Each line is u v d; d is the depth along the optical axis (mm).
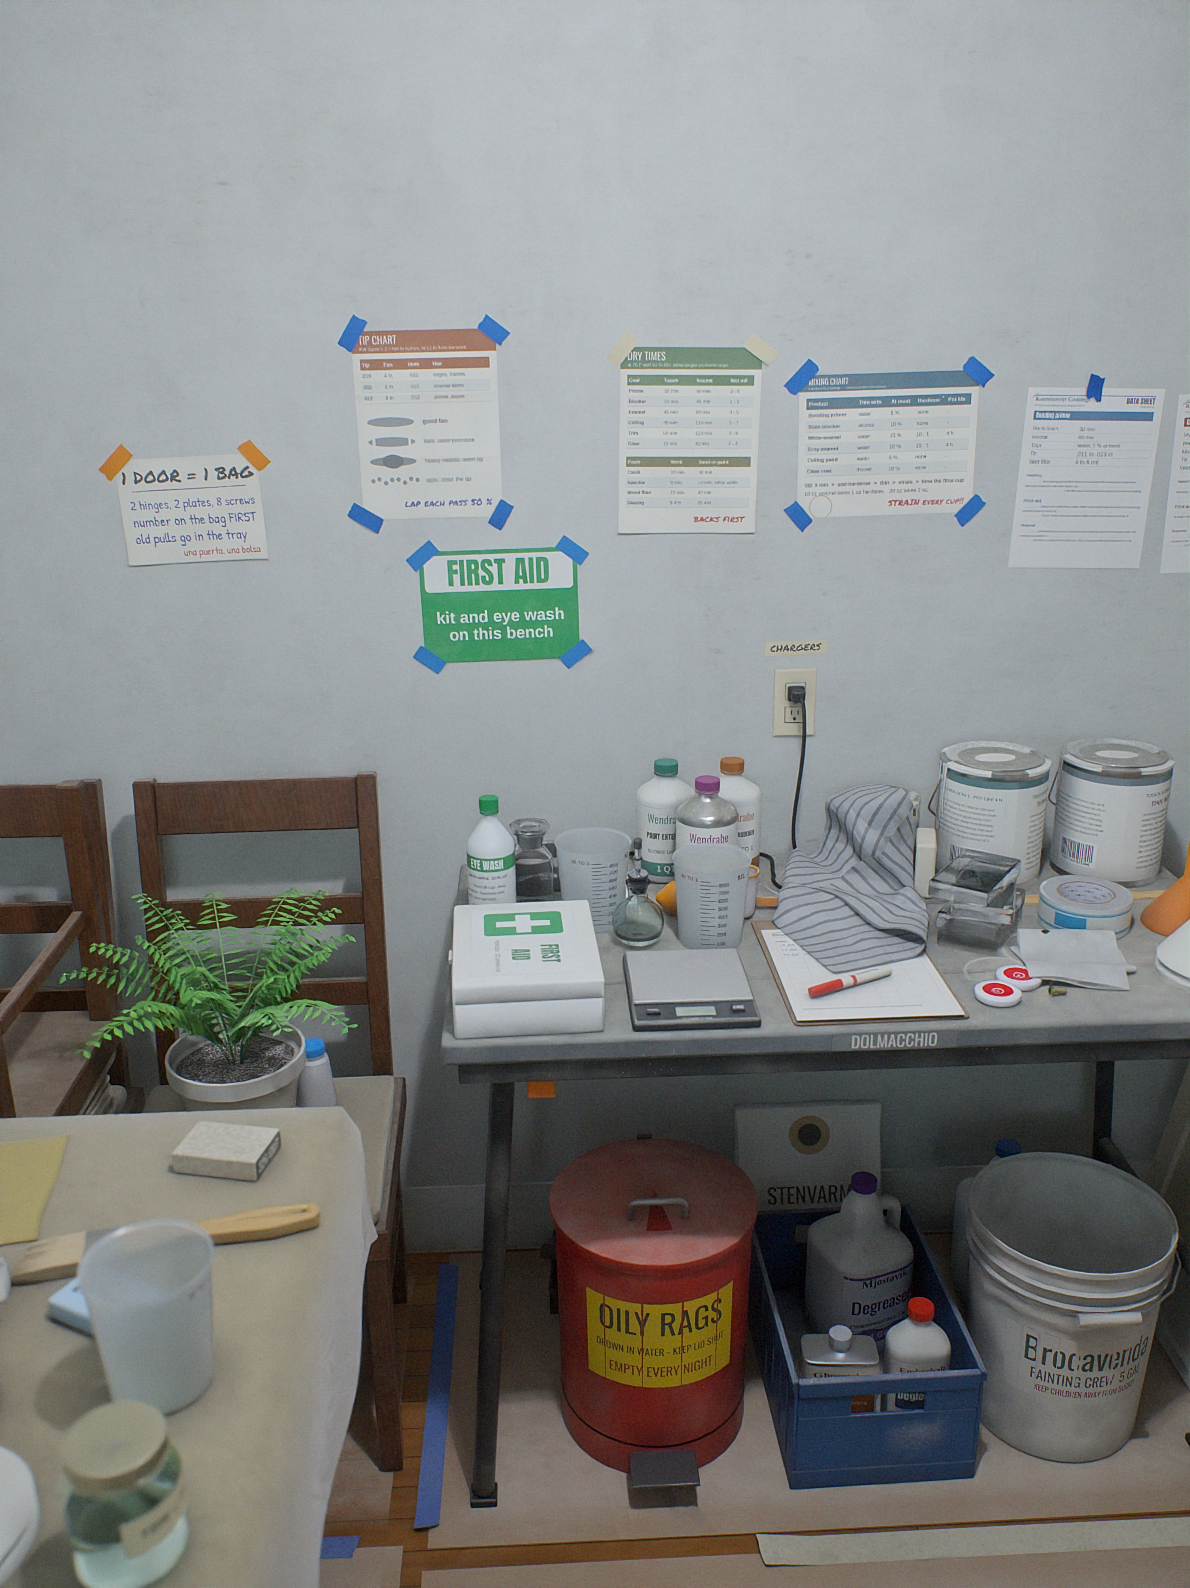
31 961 2354
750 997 1778
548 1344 2336
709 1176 2100
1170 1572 1901
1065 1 1942
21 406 2055
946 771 2132
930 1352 2025
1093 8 1947
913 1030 1739
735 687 2252
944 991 1809
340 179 1974
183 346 2038
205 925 2219
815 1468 2030
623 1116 2512
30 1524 1067
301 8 1900
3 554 2126
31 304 2009
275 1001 1964
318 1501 1236
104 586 2149
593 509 2146
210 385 2058
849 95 1969
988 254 2049
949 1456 2039
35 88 1917
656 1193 2057
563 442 2110
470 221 2000
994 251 2048
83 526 2118
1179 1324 2278
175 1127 1610
